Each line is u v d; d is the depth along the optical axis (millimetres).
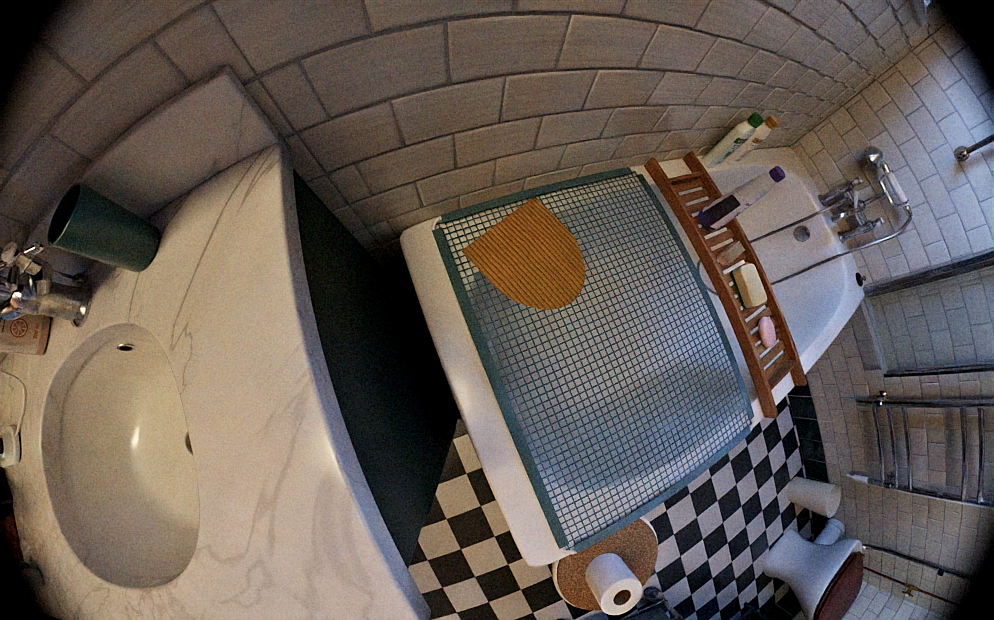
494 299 768
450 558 858
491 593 834
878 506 587
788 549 856
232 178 204
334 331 267
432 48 211
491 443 436
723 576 888
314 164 284
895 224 471
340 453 171
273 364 174
